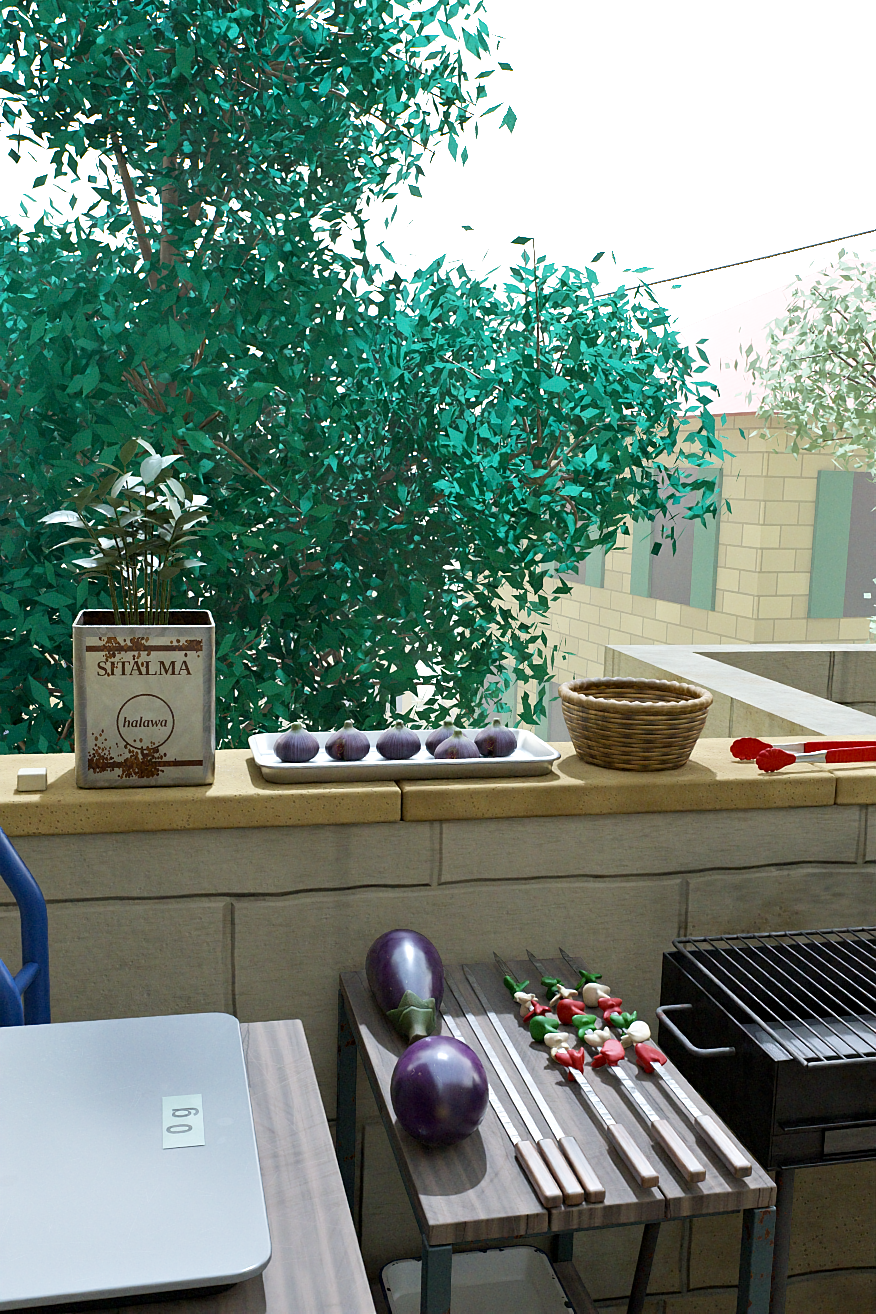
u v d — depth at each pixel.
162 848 1.330
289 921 1.375
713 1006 1.240
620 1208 0.959
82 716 1.315
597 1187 0.958
